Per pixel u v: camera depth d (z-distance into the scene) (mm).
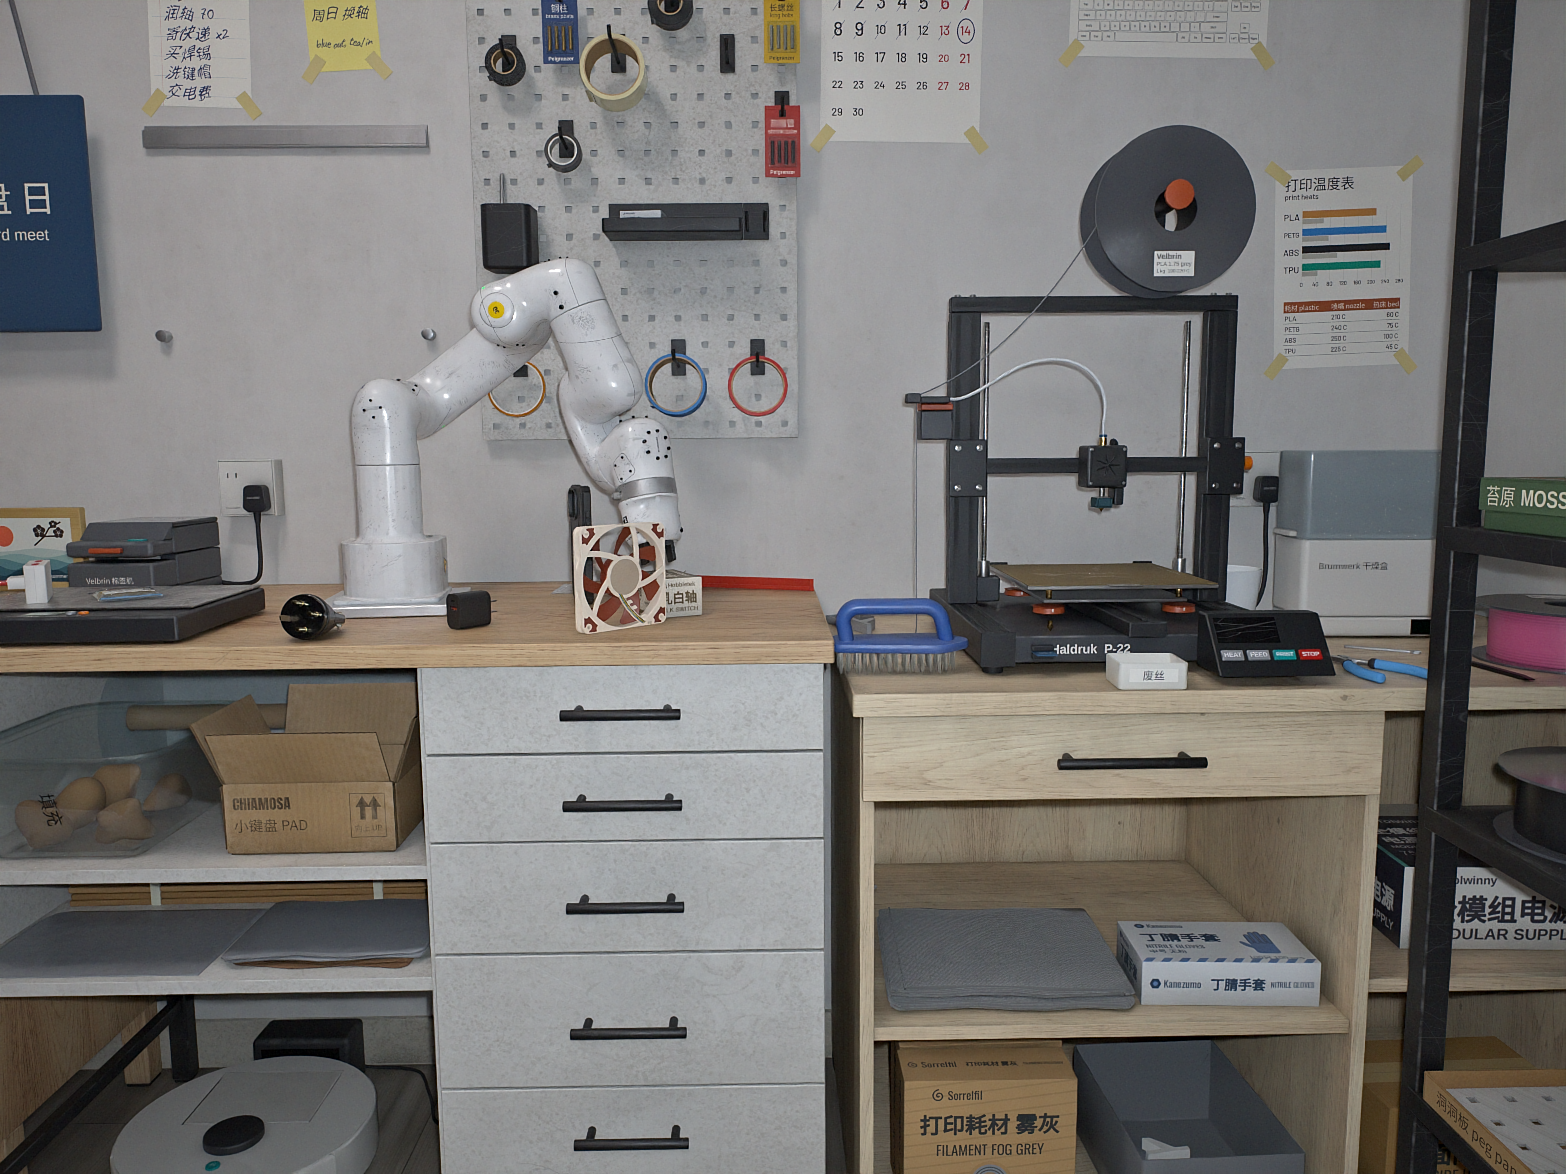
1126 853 1815
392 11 1664
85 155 1631
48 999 1542
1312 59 1692
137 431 1733
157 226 1697
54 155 1627
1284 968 1337
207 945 1367
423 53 1672
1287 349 1743
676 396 1739
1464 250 1129
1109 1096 1597
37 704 1453
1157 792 1248
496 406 1676
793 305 1704
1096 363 1742
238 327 1717
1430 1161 1241
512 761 1233
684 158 1676
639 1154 1292
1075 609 1511
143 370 1722
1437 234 1726
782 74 1663
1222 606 1486
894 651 1306
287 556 1760
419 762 1401
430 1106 1736
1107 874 1756
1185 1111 1606
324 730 1467
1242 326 1739
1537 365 1617
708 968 1266
